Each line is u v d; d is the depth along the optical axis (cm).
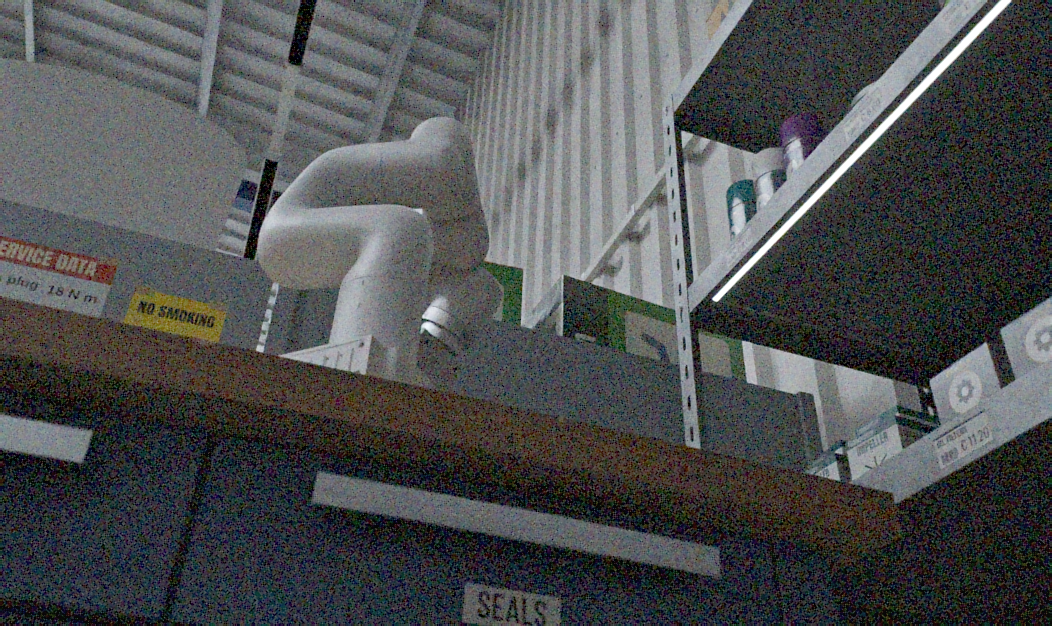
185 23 698.9
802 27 157.6
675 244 153.3
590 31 429.7
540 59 505.6
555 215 411.6
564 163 409.7
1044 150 118.4
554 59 477.3
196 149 157.6
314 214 90.9
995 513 101.5
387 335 81.7
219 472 62.2
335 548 62.2
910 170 122.0
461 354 153.3
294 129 764.9
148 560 57.7
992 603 124.2
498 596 64.5
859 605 126.7
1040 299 141.5
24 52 731.1
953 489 97.2
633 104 349.4
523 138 497.3
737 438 165.1
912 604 125.6
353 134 766.6
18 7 700.4
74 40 720.2
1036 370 79.4
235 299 143.6
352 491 61.8
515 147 516.8
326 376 63.9
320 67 715.9
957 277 139.7
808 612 72.9
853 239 133.5
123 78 747.6
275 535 61.3
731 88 168.5
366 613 60.7
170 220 150.7
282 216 91.6
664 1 345.7
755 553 74.3
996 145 118.0
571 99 432.4
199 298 141.5
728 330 148.2
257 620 58.1
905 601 124.7
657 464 70.1
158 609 56.5
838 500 74.7
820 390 192.3
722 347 191.4
